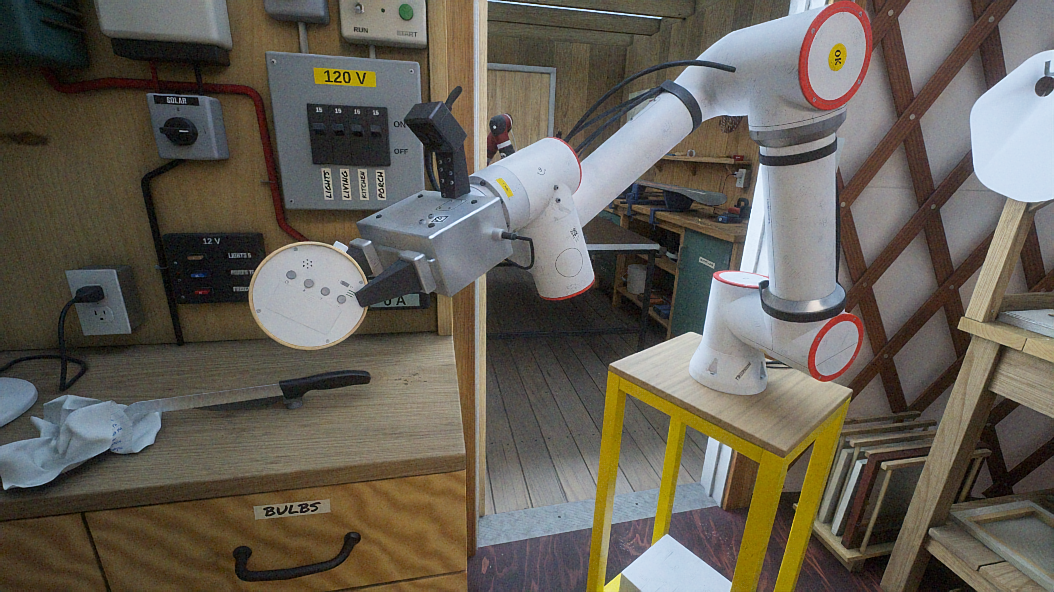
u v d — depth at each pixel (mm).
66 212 744
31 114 695
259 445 573
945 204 1468
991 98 1057
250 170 779
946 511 1261
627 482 1820
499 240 438
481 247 422
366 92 711
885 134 1392
